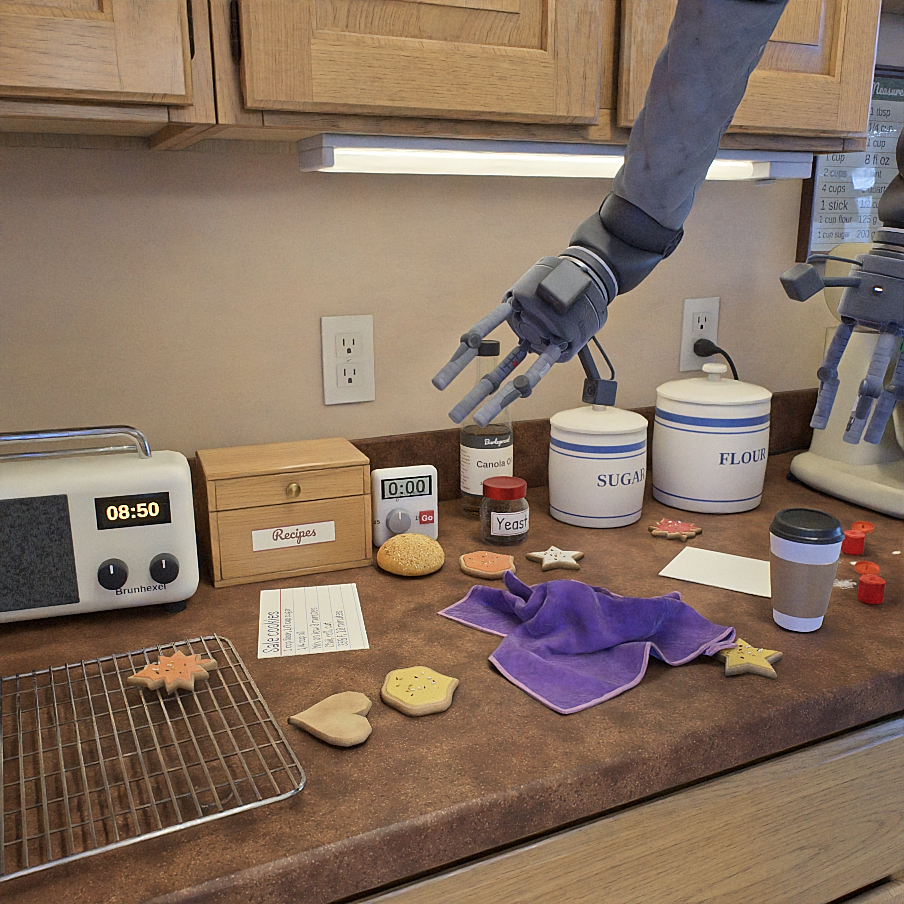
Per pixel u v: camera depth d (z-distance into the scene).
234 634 0.843
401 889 0.609
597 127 0.890
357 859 0.563
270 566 0.967
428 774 0.629
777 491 1.281
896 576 0.974
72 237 0.984
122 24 0.671
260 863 0.542
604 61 0.877
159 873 0.534
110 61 0.673
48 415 1.014
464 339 0.758
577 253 0.782
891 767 0.813
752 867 0.758
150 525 0.850
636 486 1.128
